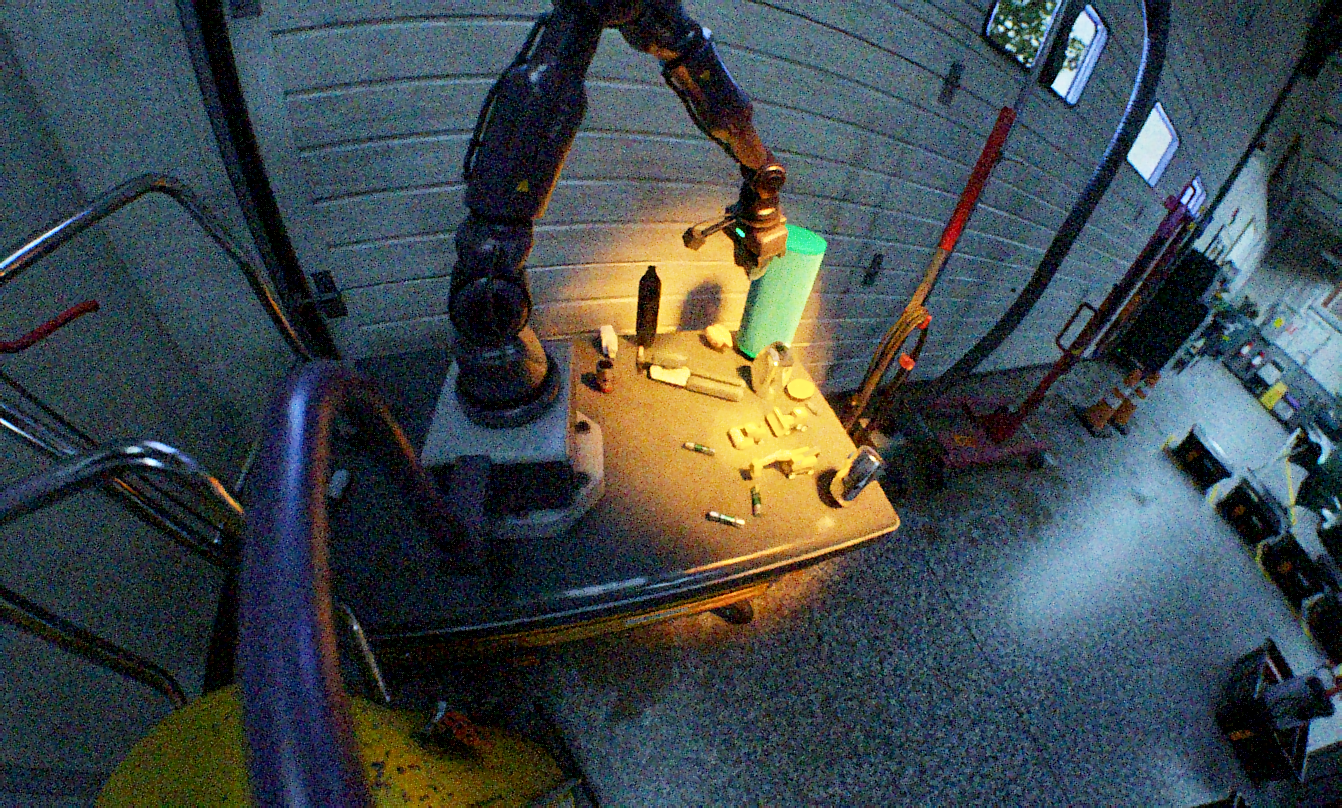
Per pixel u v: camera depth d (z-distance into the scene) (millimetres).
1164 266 887
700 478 660
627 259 919
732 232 587
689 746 766
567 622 515
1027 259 1525
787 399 842
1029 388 2250
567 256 851
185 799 91
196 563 520
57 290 231
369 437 194
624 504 597
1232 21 773
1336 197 2642
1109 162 712
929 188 1077
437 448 389
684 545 573
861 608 1089
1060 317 2094
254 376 692
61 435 130
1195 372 4354
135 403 411
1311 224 3854
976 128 954
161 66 240
